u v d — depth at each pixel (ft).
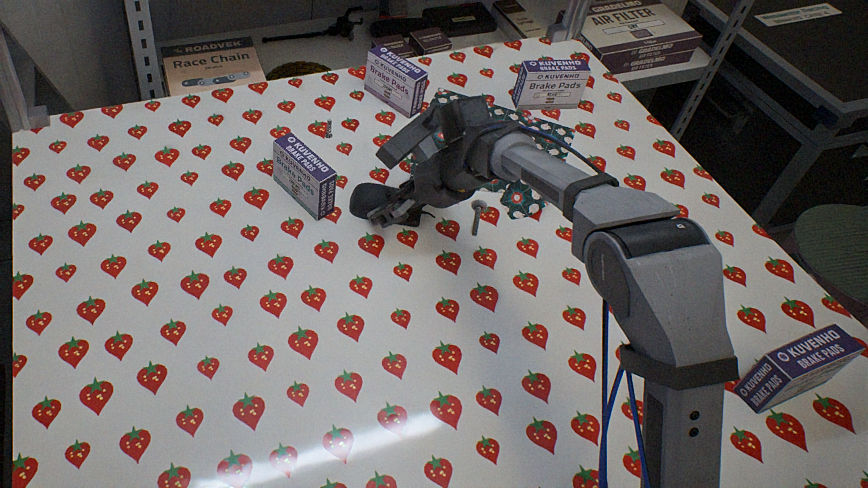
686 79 5.881
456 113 2.960
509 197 3.649
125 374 2.894
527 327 3.110
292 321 3.093
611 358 3.015
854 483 2.710
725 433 2.800
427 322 3.111
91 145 3.841
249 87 4.240
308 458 2.674
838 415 2.884
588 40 5.614
